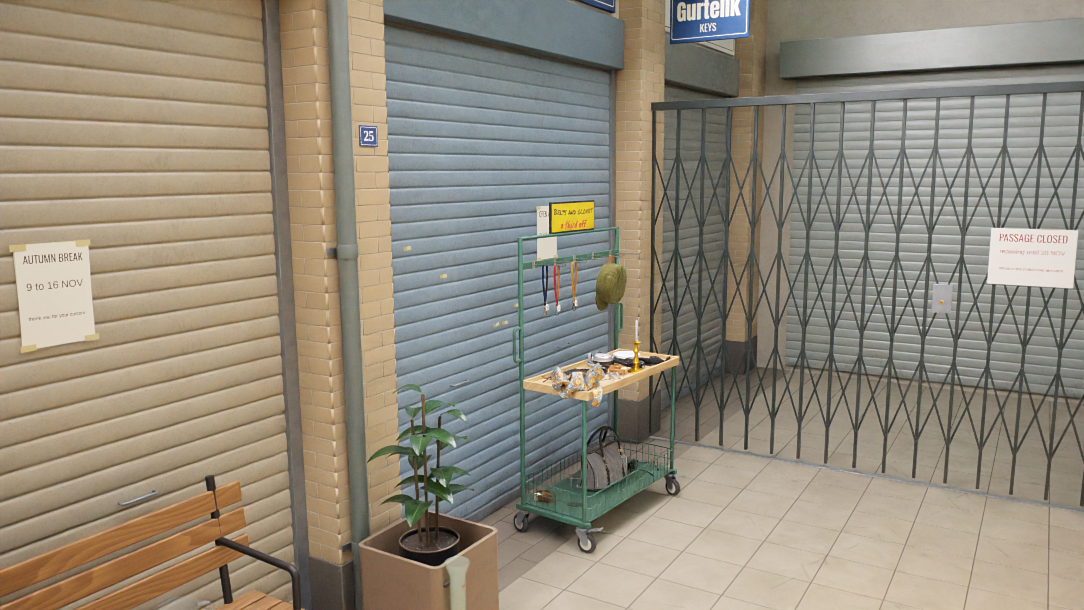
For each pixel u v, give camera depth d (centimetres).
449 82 382.8
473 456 423.1
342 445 313.9
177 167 267.0
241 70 285.0
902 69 648.0
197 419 281.3
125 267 254.4
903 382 699.5
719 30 506.9
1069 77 604.3
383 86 318.0
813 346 733.0
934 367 682.1
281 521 316.1
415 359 377.3
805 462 511.2
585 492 387.8
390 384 334.8
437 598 292.0
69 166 237.2
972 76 637.8
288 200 304.6
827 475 490.0
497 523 426.8
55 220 235.0
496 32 398.4
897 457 519.4
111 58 245.2
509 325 441.8
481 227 413.2
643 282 537.7
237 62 283.8
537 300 464.1
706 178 675.5
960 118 646.7
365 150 312.4
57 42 231.4
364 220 314.9
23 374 230.5
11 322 226.7
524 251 448.9
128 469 260.2
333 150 294.5
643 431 554.8
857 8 677.4
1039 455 519.5
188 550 250.7
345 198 295.8
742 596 350.8
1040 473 488.6
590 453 426.0
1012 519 424.5
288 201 304.6
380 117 317.9
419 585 294.2
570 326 499.0
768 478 486.2
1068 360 630.1
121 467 258.3
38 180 230.1
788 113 718.9
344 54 288.8
